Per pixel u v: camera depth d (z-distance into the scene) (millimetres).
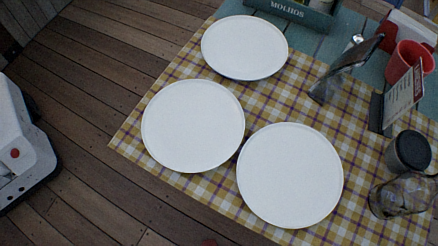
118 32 1661
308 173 498
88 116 1394
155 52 1578
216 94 569
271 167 504
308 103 573
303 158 511
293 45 646
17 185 1030
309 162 508
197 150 519
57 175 1199
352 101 576
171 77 602
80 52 1594
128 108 1413
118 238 1128
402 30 571
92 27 1691
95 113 1401
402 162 437
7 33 1446
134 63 1544
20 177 1010
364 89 591
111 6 1782
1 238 1094
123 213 1178
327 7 628
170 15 1719
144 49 1590
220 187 496
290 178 495
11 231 1114
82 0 1832
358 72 613
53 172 1161
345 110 566
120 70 1523
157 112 552
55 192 1211
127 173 1261
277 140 527
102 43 1622
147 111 544
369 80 604
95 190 1237
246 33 650
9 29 1454
